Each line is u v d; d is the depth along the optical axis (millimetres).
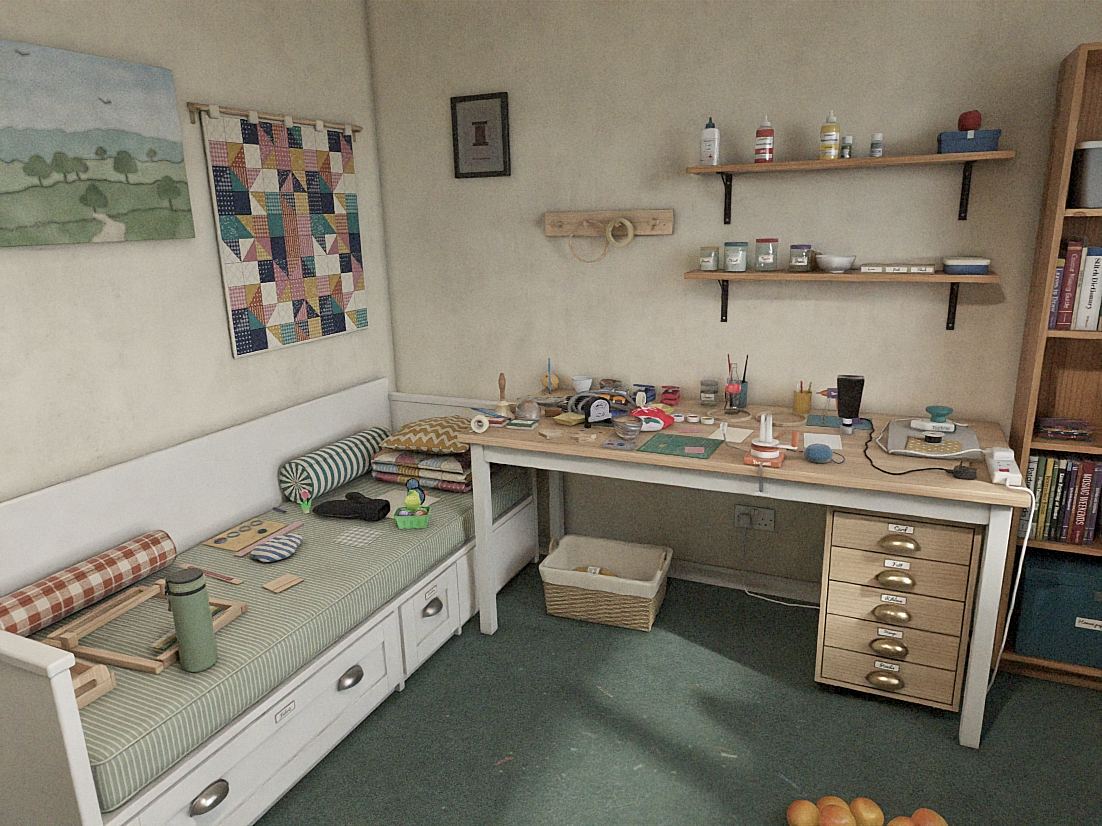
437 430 2811
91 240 2022
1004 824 1773
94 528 2085
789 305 2585
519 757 2034
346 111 2930
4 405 1886
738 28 2441
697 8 2477
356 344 3102
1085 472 2112
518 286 2999
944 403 2457
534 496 3090
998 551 1878
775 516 2788
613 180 2734
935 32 2223
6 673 1375
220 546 2345
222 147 2397
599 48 2641
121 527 2159
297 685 1895
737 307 2660
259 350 2608
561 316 2953
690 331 2752
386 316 3269
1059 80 2098
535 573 3075
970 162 2164
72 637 1768
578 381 2881
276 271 2649
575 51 2678
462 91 2896
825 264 2368
